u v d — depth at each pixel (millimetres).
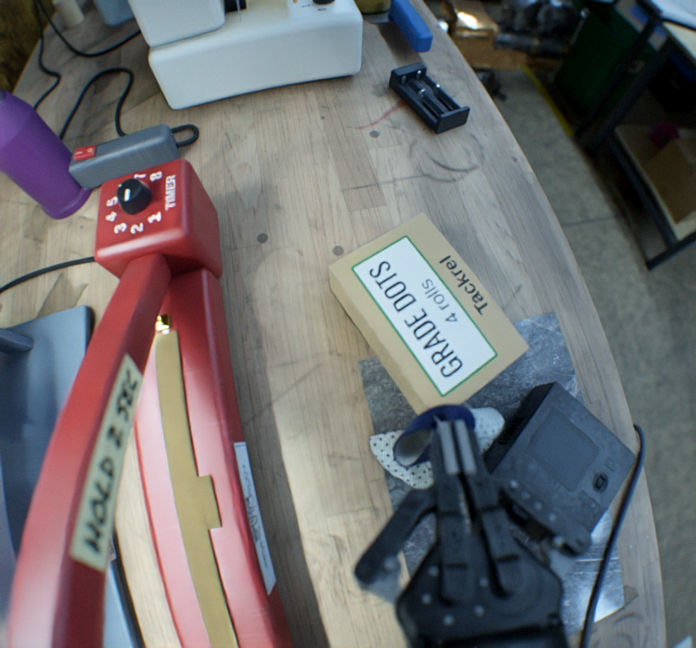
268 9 351
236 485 247
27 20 515
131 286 229
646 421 1162
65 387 296
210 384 268
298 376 323
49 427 283
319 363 327
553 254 364
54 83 466
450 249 306
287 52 375
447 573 141
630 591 253
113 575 246
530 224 375
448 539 156
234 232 367
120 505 281
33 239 367
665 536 1015
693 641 838
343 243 363
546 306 346
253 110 423
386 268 300
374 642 250
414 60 459
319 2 350
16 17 475
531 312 344
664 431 1147
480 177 393
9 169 279
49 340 310
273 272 353
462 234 369
